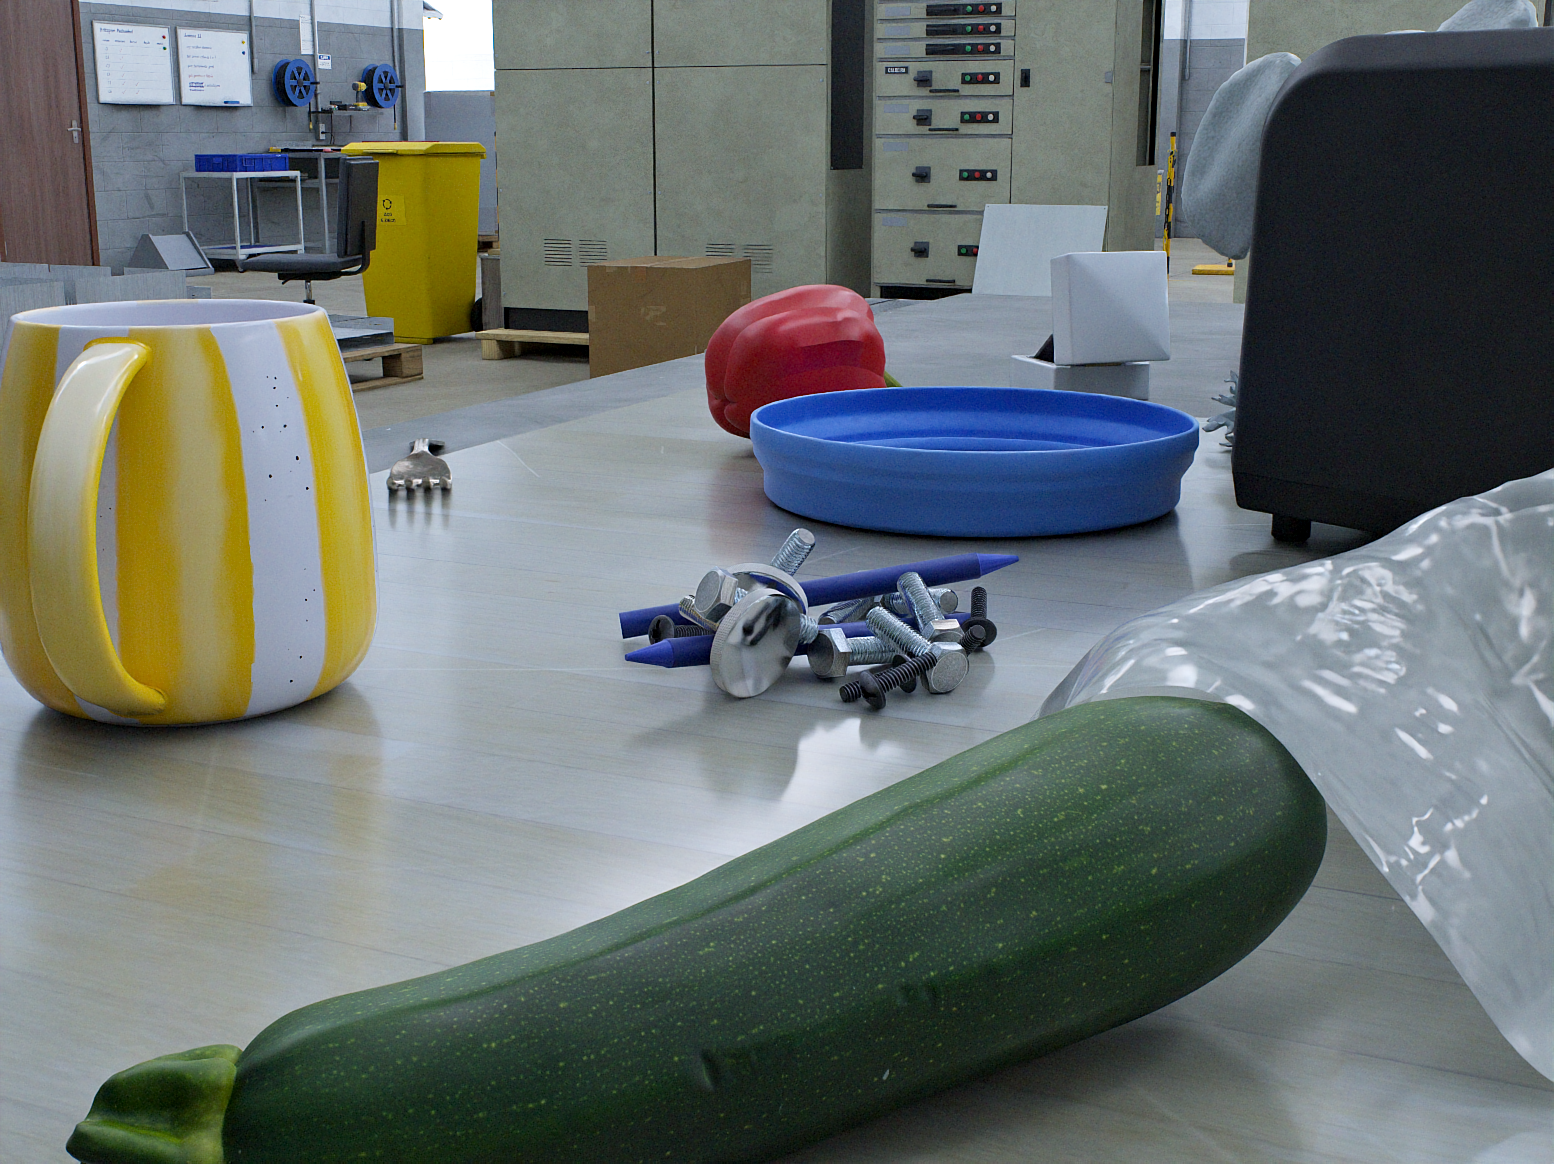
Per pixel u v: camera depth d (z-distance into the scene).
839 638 0.506
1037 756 0.292
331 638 0.475
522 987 0.244
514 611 0.585
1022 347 1.316
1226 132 0.955
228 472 0.449
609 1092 0.240
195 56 13.786
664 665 0.491
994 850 0.276
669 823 0.406
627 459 0.858
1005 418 0.843
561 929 0.352
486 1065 0.236
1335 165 0.637
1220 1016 0.317
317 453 0.466
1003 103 7.381
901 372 1.179
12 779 0.433
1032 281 7.355
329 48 15.174
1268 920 0.298
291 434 0.460
